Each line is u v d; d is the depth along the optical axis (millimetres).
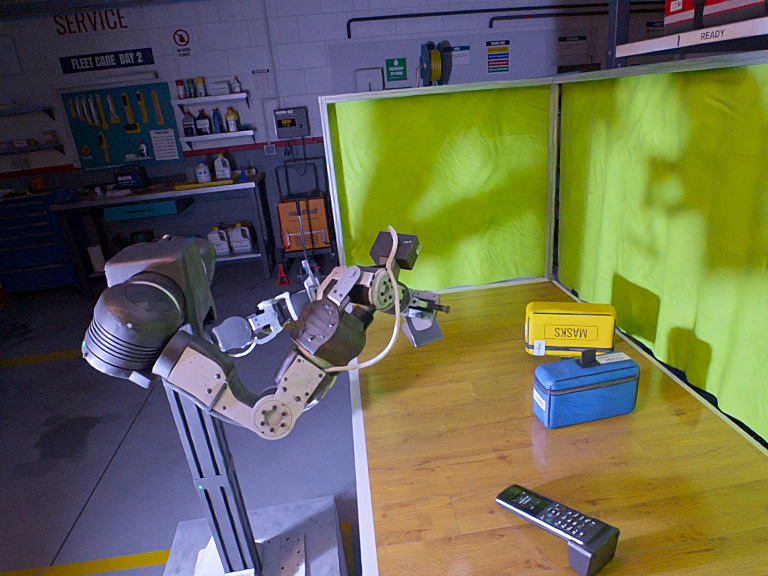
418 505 784
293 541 1117
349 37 4332
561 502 763
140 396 2696
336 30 4340
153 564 1640
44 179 4448
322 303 645
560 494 778
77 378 2954
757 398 856
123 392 2752
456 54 4544
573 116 1407
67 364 3147
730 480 767
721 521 696
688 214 972
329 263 4719
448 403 1042
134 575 1603
